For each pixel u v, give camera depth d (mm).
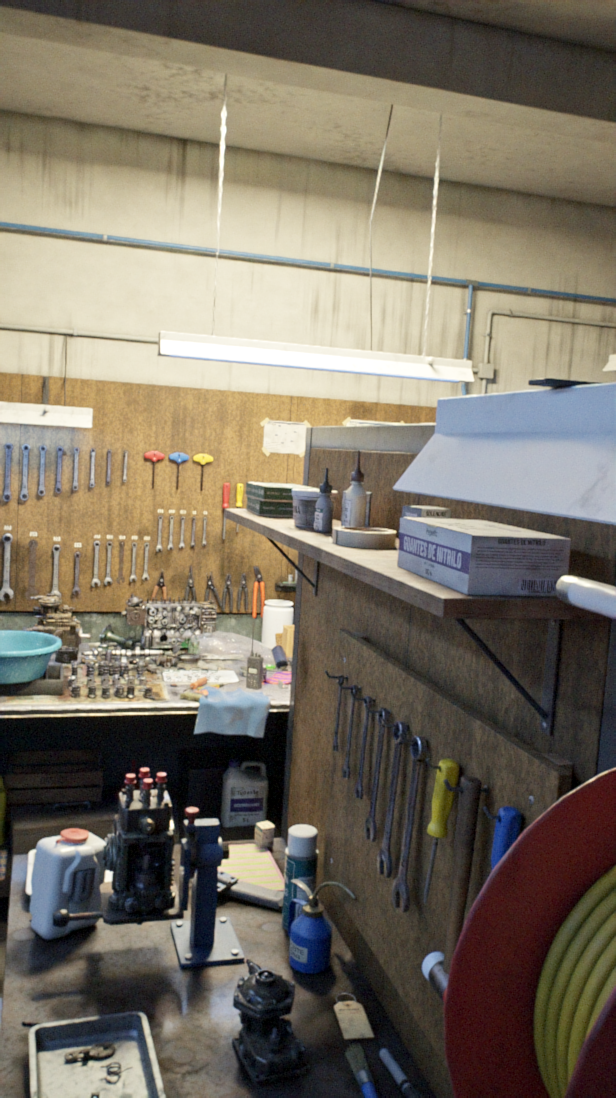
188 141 4098
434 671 1439
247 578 4367
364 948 1699
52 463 4053
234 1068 1419
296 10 2673
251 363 3458
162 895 1660
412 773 1371
